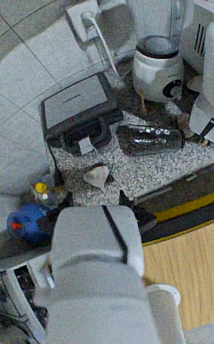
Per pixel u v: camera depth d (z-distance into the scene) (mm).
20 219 1017
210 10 155
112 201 408
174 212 1001
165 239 350
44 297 81
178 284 304
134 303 66
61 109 391
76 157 458
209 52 90
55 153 481
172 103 415
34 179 1290
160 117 417
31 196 1491
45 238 1087
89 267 87
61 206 210
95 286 72
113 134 442
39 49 329
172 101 416
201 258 305
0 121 529
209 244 307
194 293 285
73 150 380
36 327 380
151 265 334
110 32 353
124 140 431
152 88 364
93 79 386
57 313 58
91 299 64
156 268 330
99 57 448
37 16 218
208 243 308
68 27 293
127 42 409
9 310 433
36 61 366
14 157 836
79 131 410
